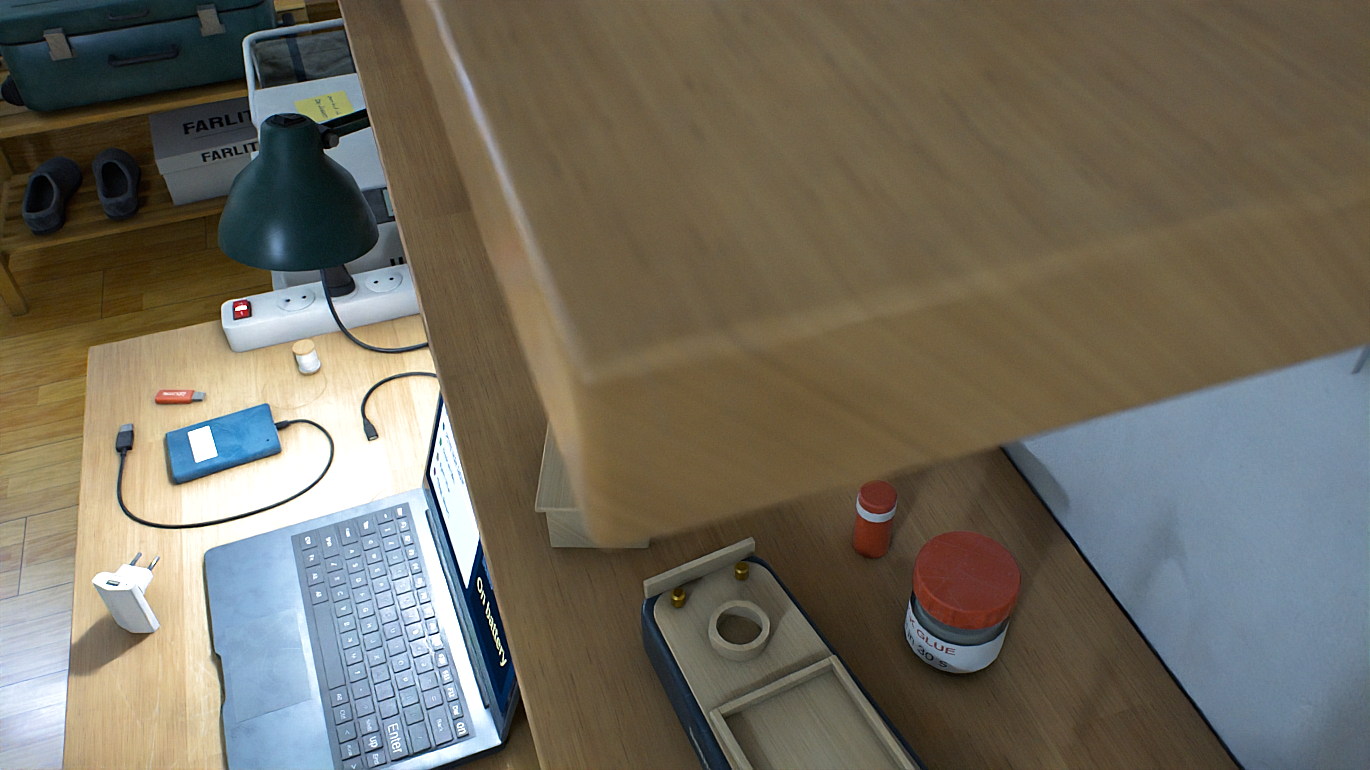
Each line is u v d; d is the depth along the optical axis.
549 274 0.093
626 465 0.092
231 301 1.382
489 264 0.658
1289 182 0.100
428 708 1.005
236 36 2.373
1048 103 0.110
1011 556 0.441
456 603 1.079
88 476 1.234
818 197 0.100
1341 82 0.112
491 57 0.119
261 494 1.209
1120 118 0.108
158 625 1.090
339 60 2.300
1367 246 0.104
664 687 0.450
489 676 0.997
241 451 1.236
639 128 0.109
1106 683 0.452
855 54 0.118
